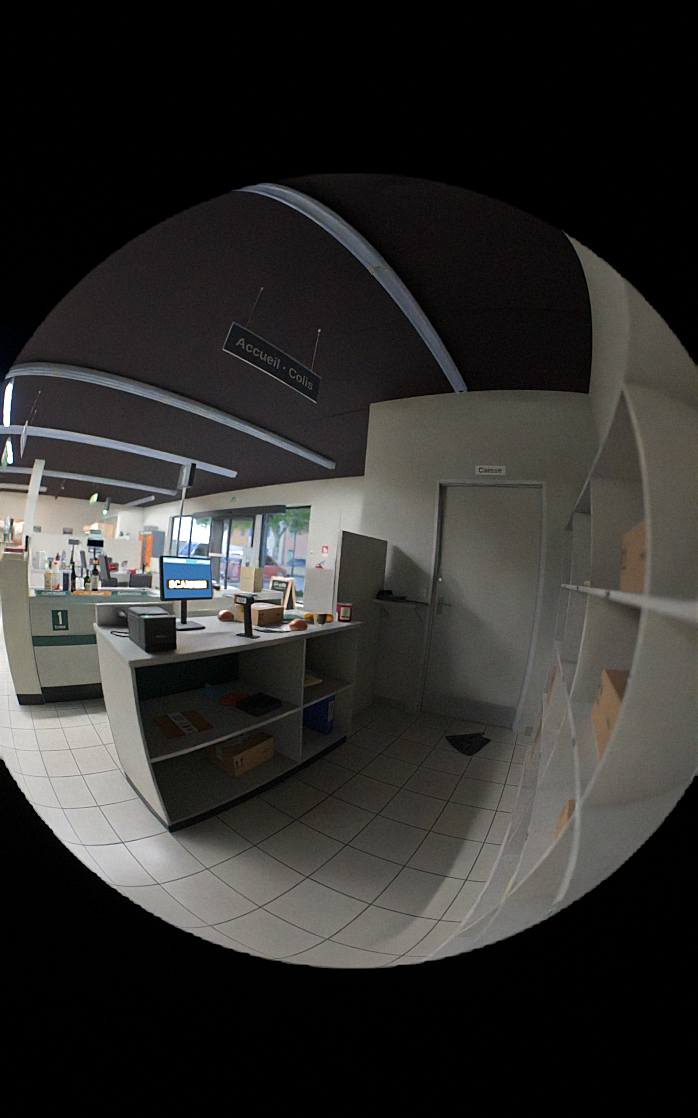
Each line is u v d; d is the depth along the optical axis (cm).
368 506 305.4
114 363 181.9
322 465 549.3
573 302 95.9
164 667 147.6
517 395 229.6
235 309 153.9
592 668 80.7
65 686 161.3
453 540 268.3
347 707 215.2
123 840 66.5
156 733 108.3
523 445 230.0
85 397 223.1
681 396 22.1
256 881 75.4
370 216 71.4
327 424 370.0
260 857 92.4
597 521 81.9
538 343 155.8
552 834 56.3
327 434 403.3
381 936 45.6
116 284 77.1
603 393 144.0
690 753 18.3
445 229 73.8
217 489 787.6
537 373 194.0
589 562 129.2
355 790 157.6
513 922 19.6
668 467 28.8
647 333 15.2
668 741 24.8
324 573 234.2
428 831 119.6
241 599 141.7
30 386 131.2
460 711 257.5
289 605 637.6
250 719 142.8
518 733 223.1
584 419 198.2
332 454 486.0
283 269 118.4
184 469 261.5
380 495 299.1
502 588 245.3
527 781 135.1
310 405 319.1
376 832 120.2
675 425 26.1
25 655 129.7
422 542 276.9
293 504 688.4
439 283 124.2
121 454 451.1
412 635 278.9
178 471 598.6
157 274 90.4
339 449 460.6
